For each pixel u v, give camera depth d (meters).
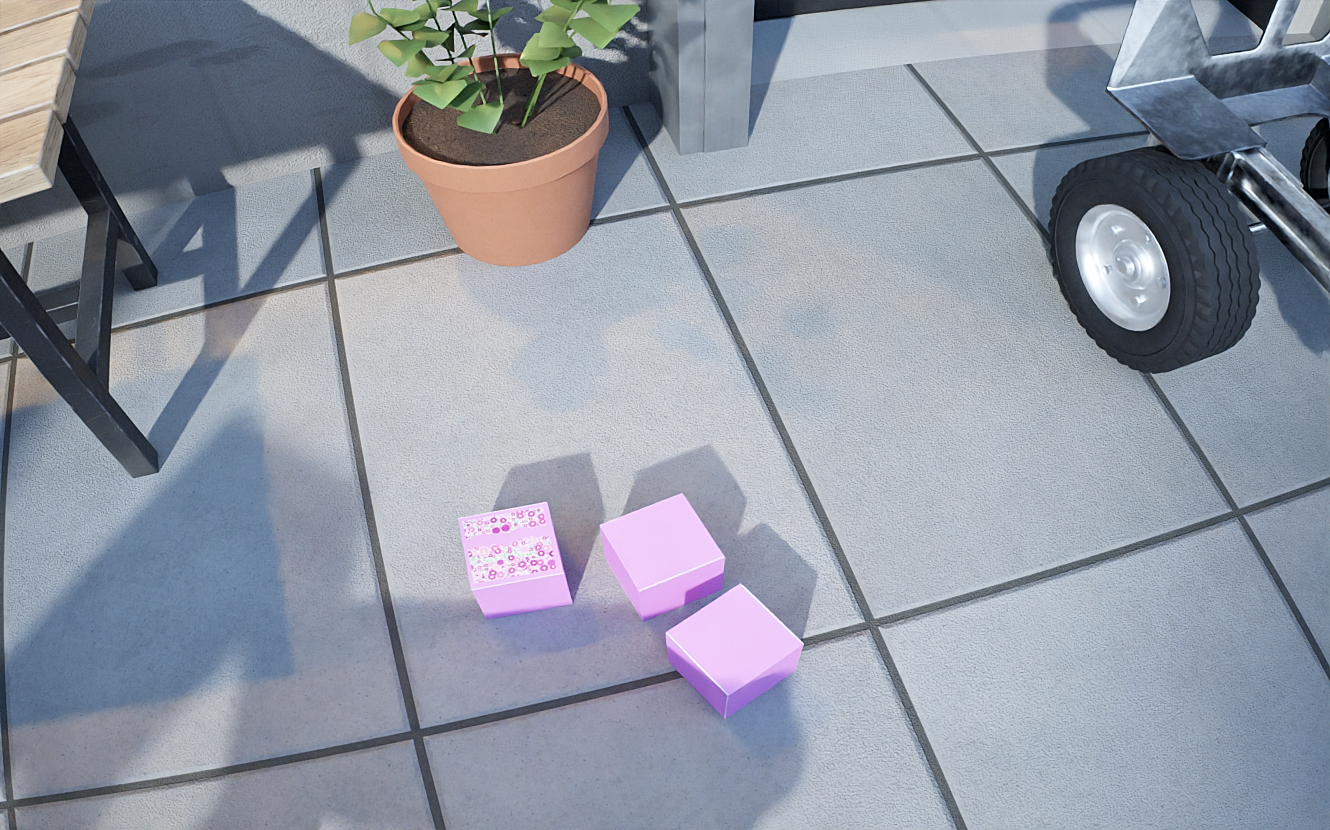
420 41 0.903
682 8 1.090
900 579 0.948
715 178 1.265
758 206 1.234
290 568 0.964
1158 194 0.904
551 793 0.838
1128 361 1.050
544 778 0.846
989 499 0.995
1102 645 0.902
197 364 1.112
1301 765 0.818
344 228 1.230
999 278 1.163
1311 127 1.350
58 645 0.913
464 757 0.857
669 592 0.896
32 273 1.210
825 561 0.961
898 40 1.445
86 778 0.835
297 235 1.226
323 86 1.192
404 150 1.038
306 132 1.245
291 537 0.984
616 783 0.843
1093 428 1.041
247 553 0.974
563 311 1.143
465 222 1.113
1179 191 0.900
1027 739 0.853
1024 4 1.516
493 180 1.020
